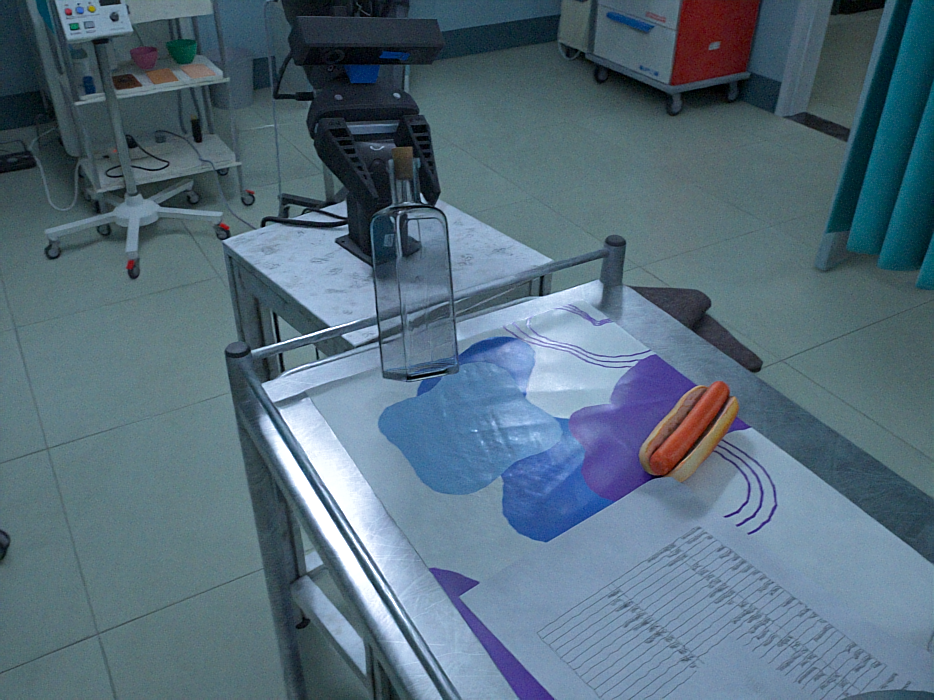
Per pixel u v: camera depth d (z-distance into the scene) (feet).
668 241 9.579
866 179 6.940
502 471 2.374
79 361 7.637
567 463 2.402
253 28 13.381
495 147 11.847
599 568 2.090
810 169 11.273
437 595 2.027
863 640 1.921
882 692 1.315
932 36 6.258
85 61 8.748
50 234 9.012
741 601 2.010
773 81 12.853
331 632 4.743
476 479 2.348
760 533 2.189
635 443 2.474
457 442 2.474
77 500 6.214
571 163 11.395
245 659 5.130
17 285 8.722
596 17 13.456
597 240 9.588
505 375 2.742
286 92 13.730
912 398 7.249
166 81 9.156
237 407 2.646
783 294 8.645
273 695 4.935
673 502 2.275
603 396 2.654
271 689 4.966
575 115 12.921
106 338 7.939
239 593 5.535
